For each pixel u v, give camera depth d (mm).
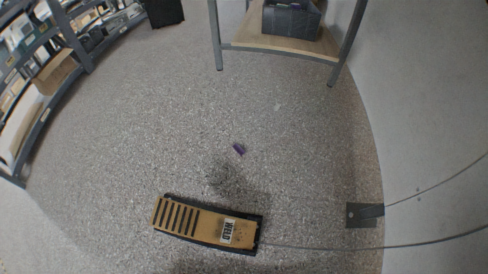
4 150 765
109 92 909
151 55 1093
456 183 114
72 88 1039
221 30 1227
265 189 567
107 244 460
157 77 927
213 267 439
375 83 459
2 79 289
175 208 415
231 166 617
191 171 613
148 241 480
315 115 722
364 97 540
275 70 898
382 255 381
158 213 395
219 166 619
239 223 445
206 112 755
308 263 424
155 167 626
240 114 739
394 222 283
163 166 628
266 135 678
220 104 776
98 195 563
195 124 723
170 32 1305
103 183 592
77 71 951
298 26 691
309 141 655
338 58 666
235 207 541
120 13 1368
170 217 399
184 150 660
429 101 210
